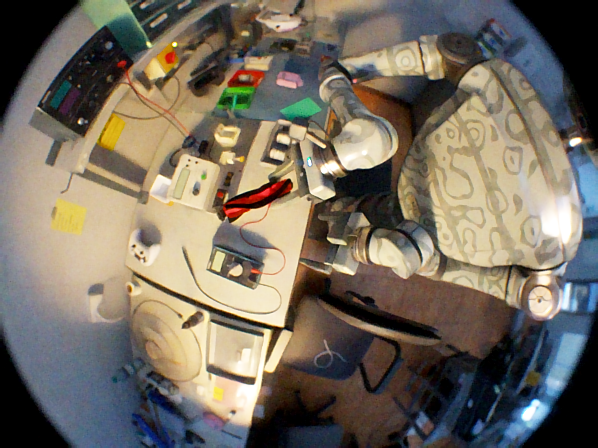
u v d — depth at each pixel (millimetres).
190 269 544
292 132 224
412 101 1463
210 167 544
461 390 532
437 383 840
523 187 115
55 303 187
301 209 584
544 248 91
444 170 278
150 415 431
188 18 229
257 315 539
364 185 1436
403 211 444
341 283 1335
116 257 519
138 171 568
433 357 1233
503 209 163
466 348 1230
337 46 718
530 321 1207
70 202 266
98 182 344
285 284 554
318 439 730
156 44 208
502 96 100
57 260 221
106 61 117
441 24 461
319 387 1207
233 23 649
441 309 1304
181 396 506
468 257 278
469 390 510
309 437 736
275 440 640
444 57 154
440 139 265
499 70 79
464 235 270
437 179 302
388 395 1181
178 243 563
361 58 266
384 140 201
